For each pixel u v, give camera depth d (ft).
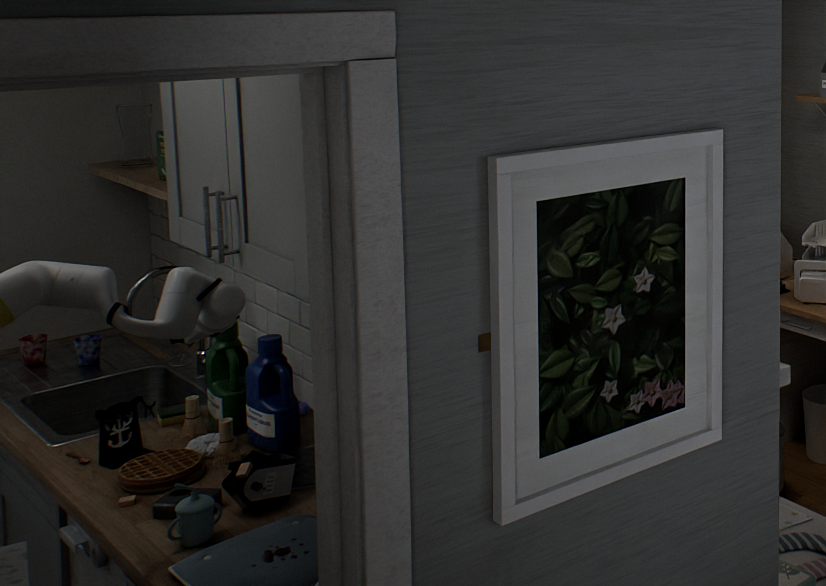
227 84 8.781
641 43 5.957
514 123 5.461
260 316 11.496
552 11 5.551
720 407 6.511
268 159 8.451
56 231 12.896
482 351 5.453
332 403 5.127
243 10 4.547
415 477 5.282
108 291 7.593
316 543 8.111
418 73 5.089
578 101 5.711
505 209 5.375
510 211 5.395
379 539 5.131
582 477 5.880
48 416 11.465
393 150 4.977
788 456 16.848
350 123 4.862
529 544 5.771
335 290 5.062
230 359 10.236
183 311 7.669
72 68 4.126
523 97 5.483
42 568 10.470
